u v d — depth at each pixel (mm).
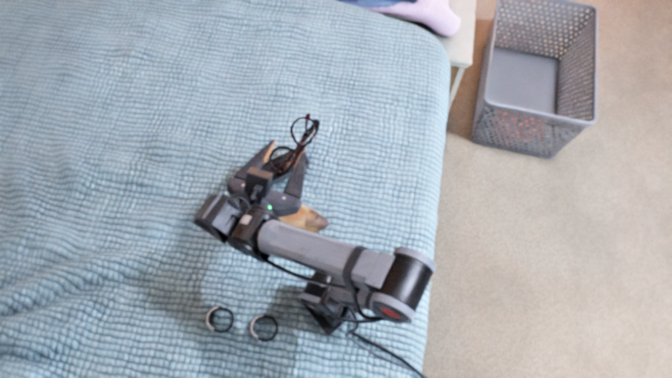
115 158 1148
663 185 1838
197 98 1233
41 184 1130
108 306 1010
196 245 1068
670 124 1954
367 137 1179
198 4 1368
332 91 1239
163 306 1012
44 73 1273
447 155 1901
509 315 1637
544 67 2075
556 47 2127
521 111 1639
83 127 1201
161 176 1128
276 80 1242
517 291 1672
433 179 1146
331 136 1184
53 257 1054
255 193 815
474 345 1597
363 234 1077
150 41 1316
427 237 1083
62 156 1151
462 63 1500
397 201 1107
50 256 1054
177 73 1263
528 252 1731
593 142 1921
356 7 1368
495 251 1733
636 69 2074
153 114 1214
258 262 1050
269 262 785
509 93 2018
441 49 1307
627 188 1834
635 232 1759
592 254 1725
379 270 634
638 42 2138
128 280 1035
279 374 952
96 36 1323
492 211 1799
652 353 1579
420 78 1255
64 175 1134
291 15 1349
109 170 1134
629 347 1588
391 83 1248
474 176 1861
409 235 1073
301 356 967
